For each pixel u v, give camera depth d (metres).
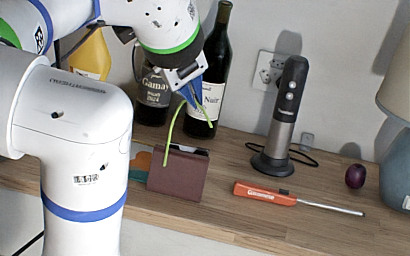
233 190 2.107
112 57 2.382
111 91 1.208
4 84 1.195
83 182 1.230
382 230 2.096
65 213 1.269
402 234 2.097
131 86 2.402
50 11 1.467
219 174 2.181
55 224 1.296
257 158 2.248
